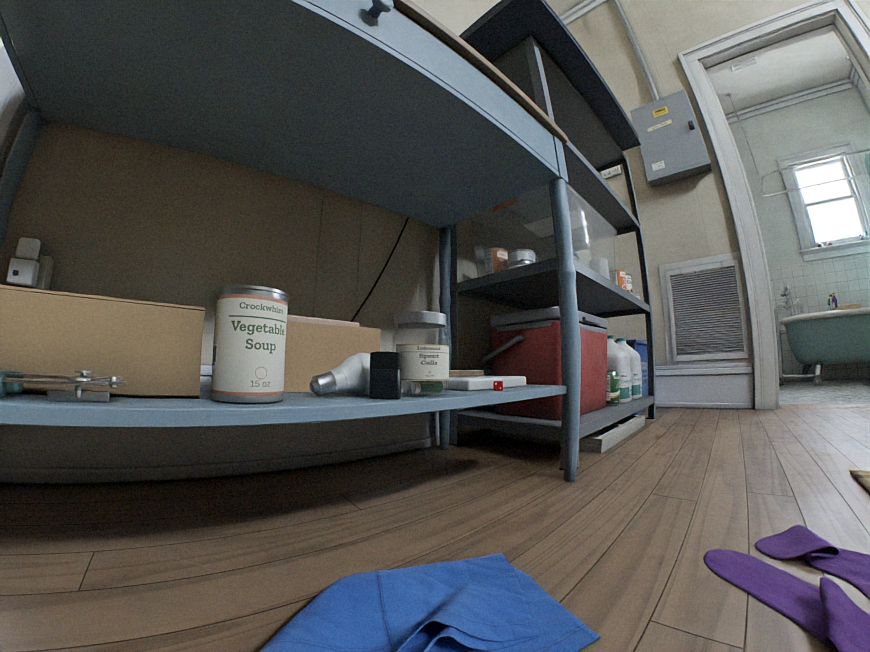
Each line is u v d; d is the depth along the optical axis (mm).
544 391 553
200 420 223
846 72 1514
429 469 703
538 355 818
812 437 593
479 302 1131
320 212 765
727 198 1285
